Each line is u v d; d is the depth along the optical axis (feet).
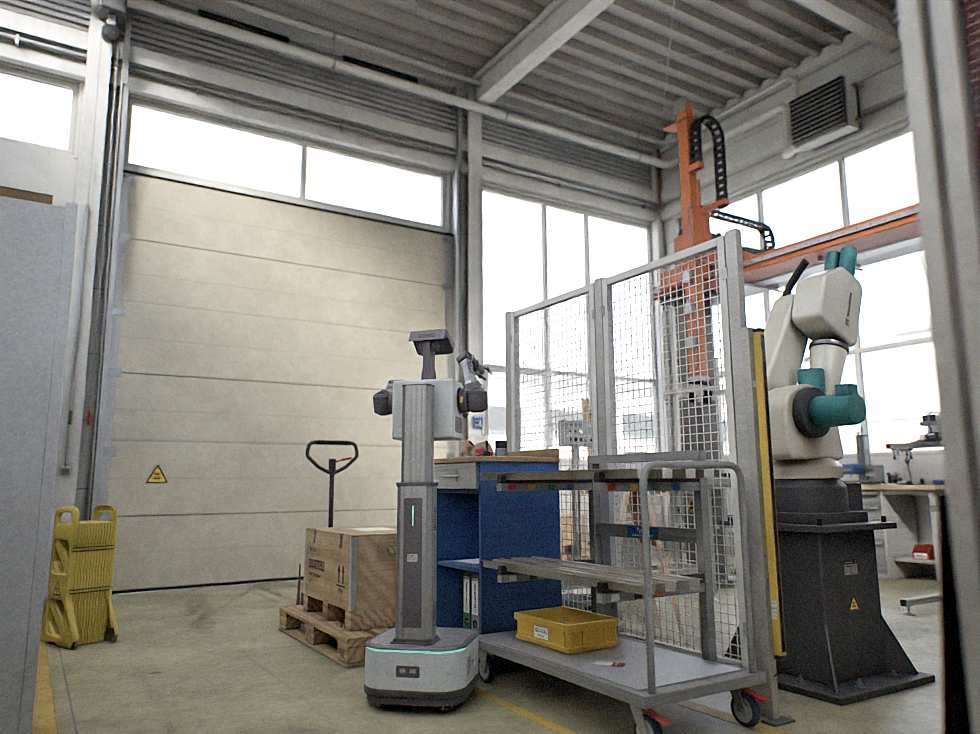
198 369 22.942
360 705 10.144
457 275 28.146
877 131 26.189
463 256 29.100
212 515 22.419
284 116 25.984
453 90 29.033
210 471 22.562
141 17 23.766
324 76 26.983
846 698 10.071
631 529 11.256
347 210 26.768
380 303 26.736
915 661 12.479
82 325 21.101
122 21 22.613
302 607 15.414
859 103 26.463
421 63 27.822
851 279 12.817
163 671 12.116
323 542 14.339
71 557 14.259
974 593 4.191
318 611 15.272
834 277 12.556
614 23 26.172
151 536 21.466
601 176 33.021
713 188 32.462
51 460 8.869
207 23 23.615
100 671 12.167
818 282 12.473
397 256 27.370
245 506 22.963
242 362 23.681
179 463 22.130
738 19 25.913
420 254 27.903
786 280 21.795
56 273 9.181
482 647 11.063
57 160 22.002
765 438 9.772
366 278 26.578
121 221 22.508
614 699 10.343
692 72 29.450
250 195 24.733
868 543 11.587
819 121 26.483
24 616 8.534
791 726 9.179
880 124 25.872
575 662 9.665
